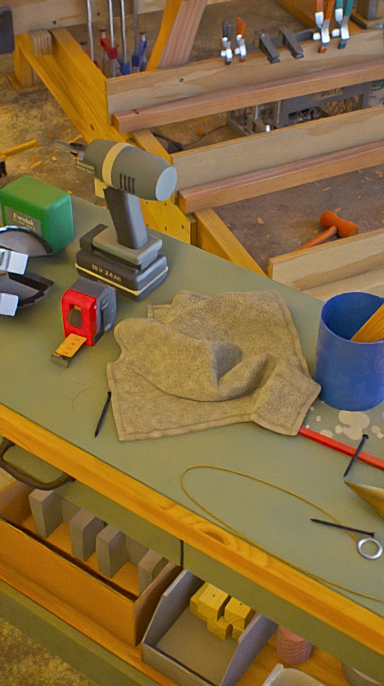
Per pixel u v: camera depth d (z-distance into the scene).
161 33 2.461
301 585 1.083
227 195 2.243
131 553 1.734
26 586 1.721
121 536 1.692
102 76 2.711
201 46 3.775
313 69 2.660
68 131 3.281
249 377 1.265
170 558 1.294
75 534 1.707
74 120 2.955
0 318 1.412
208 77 2.535
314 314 1.429
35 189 1.496
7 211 1.507
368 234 1.956
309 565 1.103
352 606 1.064
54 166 3.117
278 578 1.096
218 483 1.190
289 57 2.603
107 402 1.281
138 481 1.193
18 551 1.685
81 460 1.214
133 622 1.578
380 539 1.131
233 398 1.278
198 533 1.142
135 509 1.196
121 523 1.318
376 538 1.132
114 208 1.382
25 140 3.235
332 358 1.241
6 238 1.407
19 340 1.378
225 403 1.285
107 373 1.315
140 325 1.315
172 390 1.277
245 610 1.600
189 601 1.689
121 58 3.102
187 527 1.148
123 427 1.251
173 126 3.315
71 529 1.705
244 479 1.196
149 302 1.443
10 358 1.350
